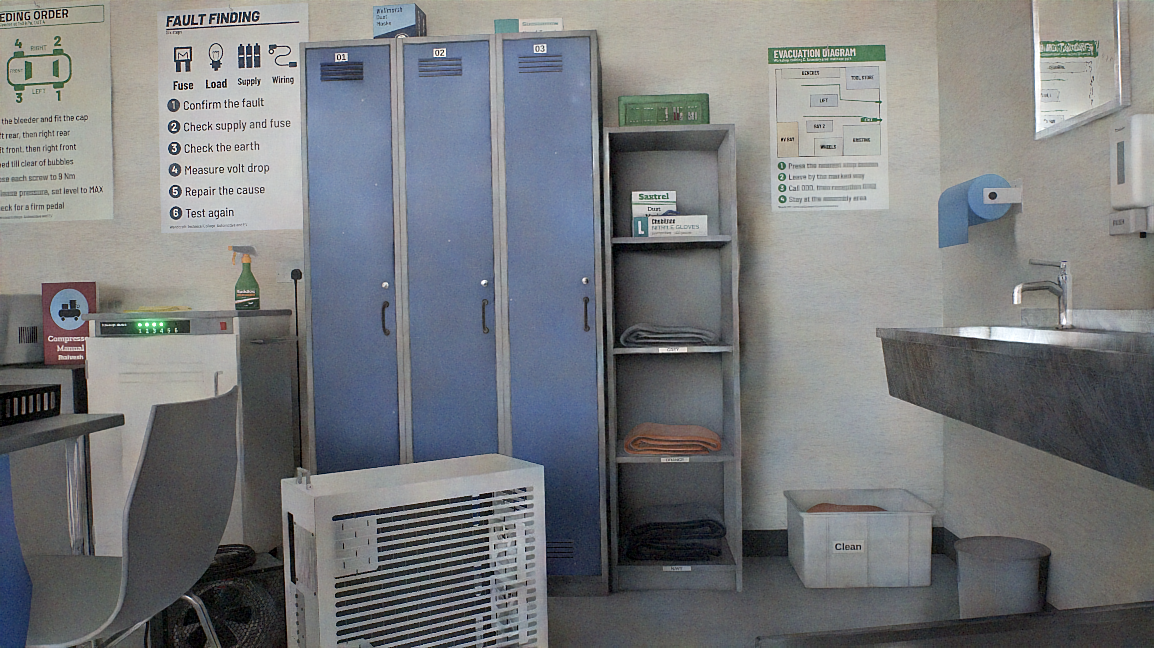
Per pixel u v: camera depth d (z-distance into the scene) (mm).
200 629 2255
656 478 3287
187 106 3355
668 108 2970
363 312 2893
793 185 3238
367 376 2897
